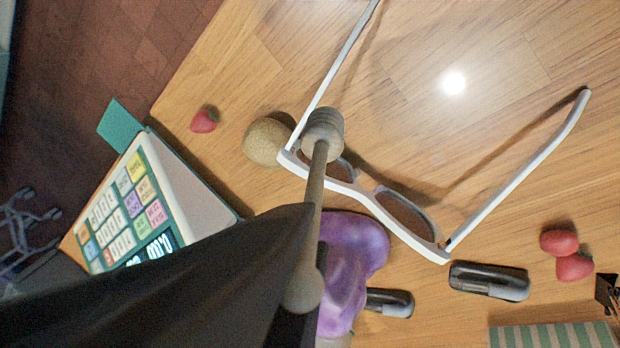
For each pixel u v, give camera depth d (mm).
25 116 2125
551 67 203
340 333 261
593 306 287
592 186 233
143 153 344
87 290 73
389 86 247
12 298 67
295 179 335
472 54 215
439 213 293
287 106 290
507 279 291
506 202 264
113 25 1445
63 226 2895
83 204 2515
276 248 71
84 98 1800
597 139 215
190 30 1315
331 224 319
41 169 2451
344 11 229
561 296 294
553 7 187
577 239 239
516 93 218
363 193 269
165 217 337
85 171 2230
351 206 327
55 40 1632
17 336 68
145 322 60
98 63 1610
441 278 336
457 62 221
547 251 252
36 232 3227
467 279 312
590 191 235
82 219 506
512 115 226
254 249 77
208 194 364
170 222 339
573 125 196
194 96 323
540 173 241
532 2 189
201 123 309
